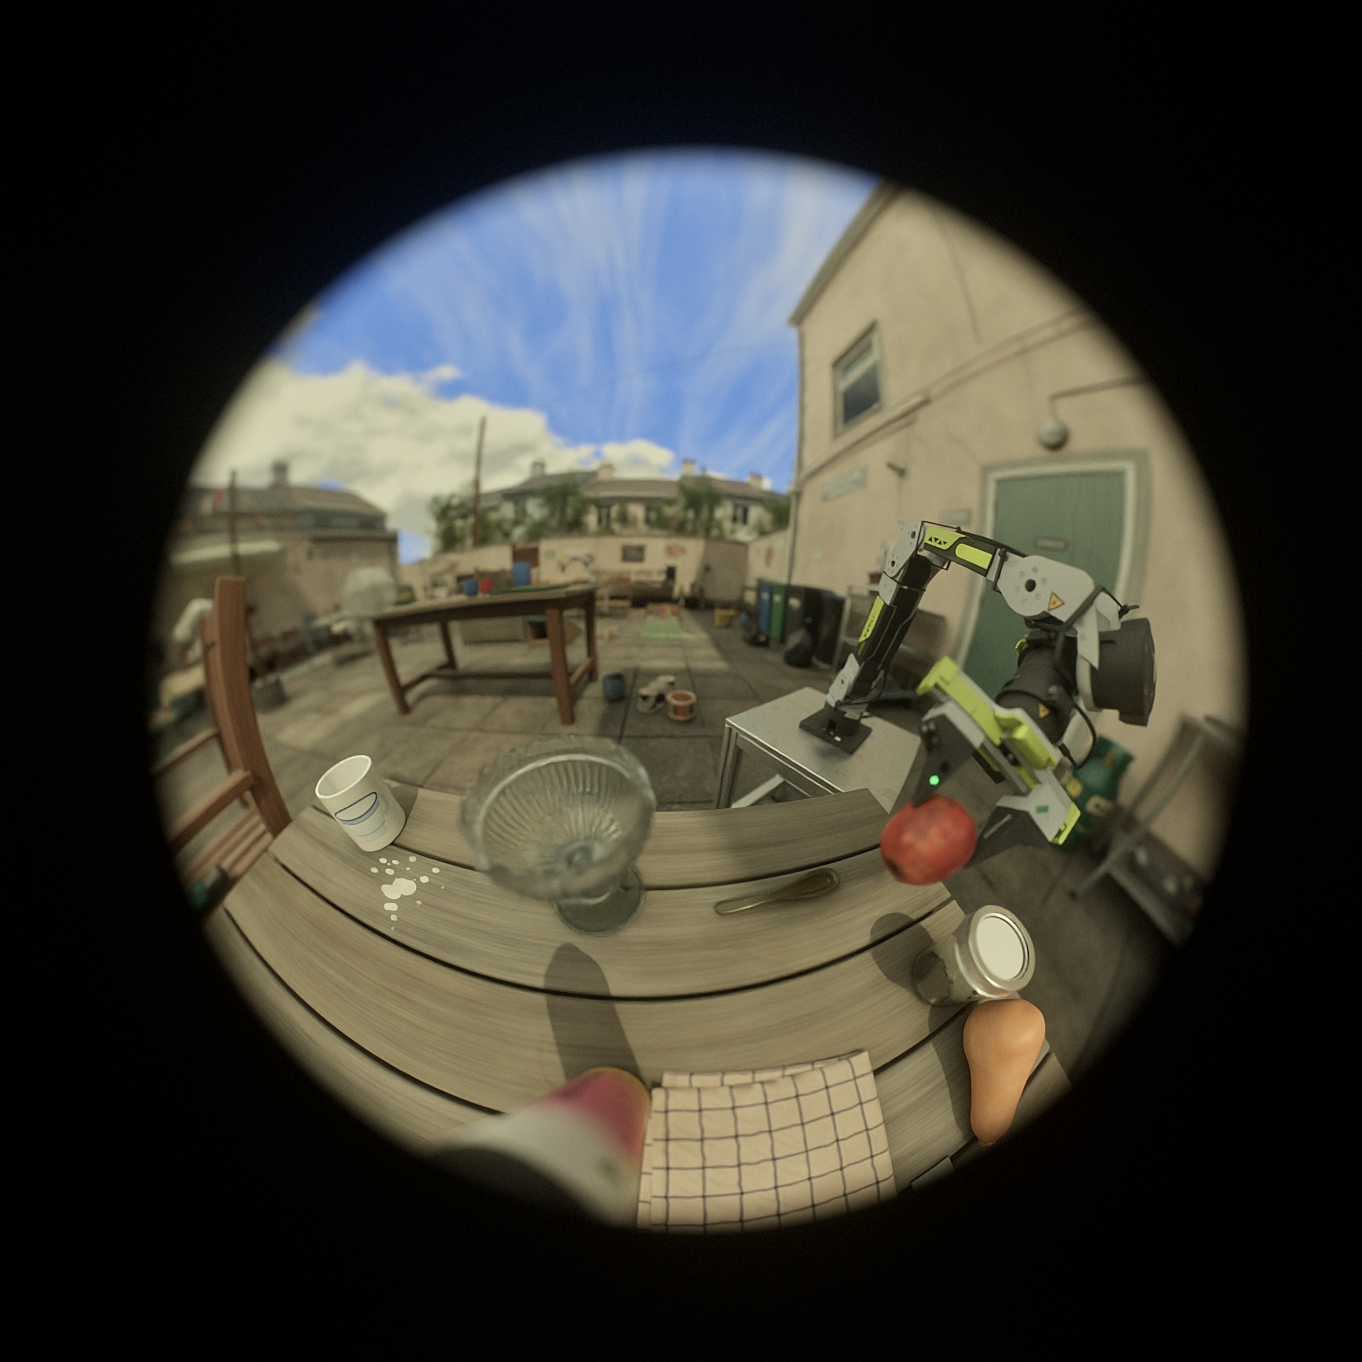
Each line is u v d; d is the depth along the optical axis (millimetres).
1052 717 86
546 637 3163
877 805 312
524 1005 87
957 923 133
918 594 323
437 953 94
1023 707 104
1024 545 776
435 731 1132
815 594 2854
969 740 121
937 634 1627
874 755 479
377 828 149
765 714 630
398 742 963
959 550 183
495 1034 58
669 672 2281
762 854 252
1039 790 85
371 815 145
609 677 1760
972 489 1010
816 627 3079
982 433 724
